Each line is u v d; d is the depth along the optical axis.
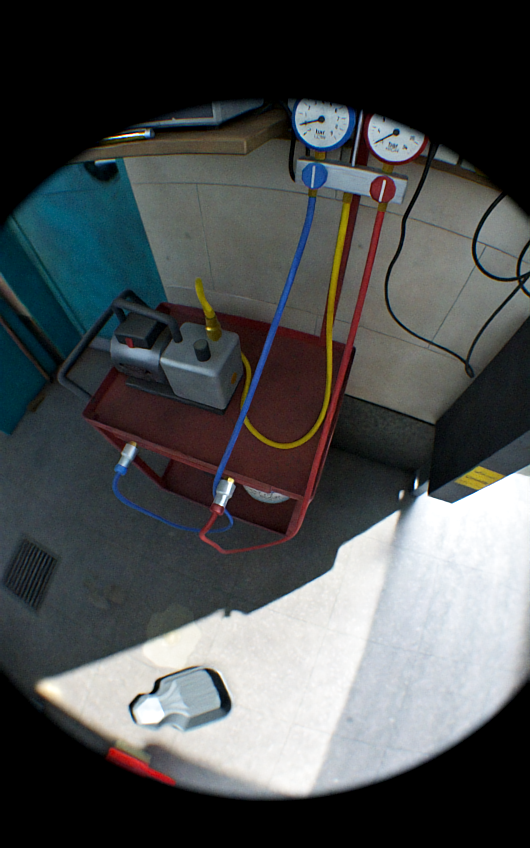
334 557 1.155
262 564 1.148
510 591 1.058
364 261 0.556
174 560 1.151
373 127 0.240
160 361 0.542
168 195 0.540
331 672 0.972
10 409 1.345
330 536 1.190
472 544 1.154
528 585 1.061
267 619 1.061
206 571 1.136
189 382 0.570
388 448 1.177
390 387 0.875
